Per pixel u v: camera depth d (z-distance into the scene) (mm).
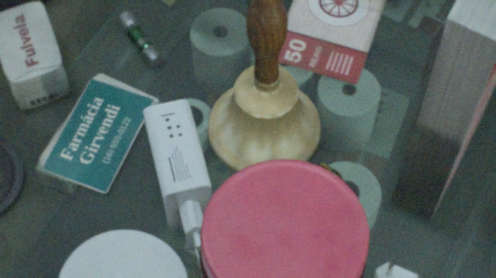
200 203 604
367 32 719
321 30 719
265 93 616
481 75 481
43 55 659
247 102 621
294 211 498
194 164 591
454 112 520
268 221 495
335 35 717
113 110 679
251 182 507
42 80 657
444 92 510
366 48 711
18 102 669
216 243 488
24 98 667
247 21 556
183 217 595
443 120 532
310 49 710
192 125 607
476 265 630
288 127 636
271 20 544
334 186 506
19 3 722
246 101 621
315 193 504
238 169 653
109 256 613
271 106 618
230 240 489
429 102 525
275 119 622
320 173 510
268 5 536
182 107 612
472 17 459
